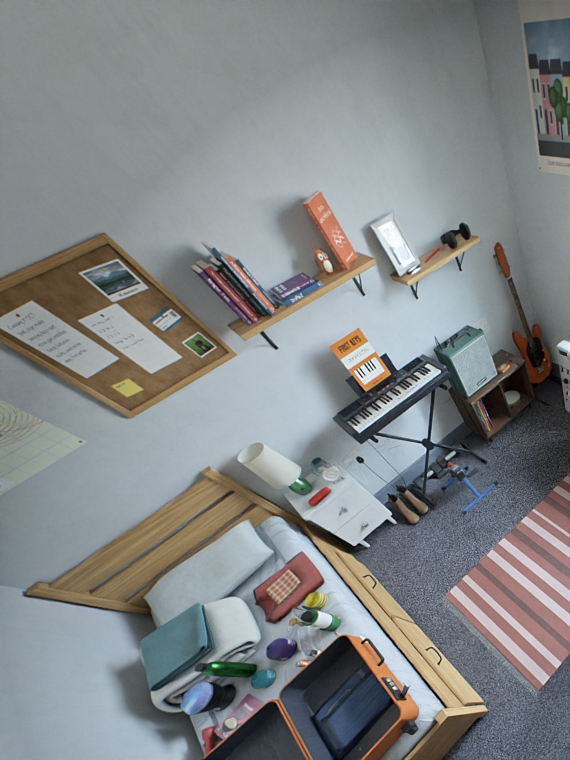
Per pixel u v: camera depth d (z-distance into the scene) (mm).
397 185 1602
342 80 1307
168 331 1331
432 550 2319
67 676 1297
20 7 862
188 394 1477
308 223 1455
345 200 1500
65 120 977
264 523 1919
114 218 1118
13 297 1062
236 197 1277
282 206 1374
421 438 2512
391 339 1968
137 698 1422
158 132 1091
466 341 2085
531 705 1767
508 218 2075
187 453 1585
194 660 1371
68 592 1508
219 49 1089
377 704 1316
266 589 1673
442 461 2602
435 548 2327
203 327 1389
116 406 1336
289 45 1179
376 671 1299
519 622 1982
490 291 2259
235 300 1331
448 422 2614
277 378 1677
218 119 1158
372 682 1348
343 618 1559
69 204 1050
